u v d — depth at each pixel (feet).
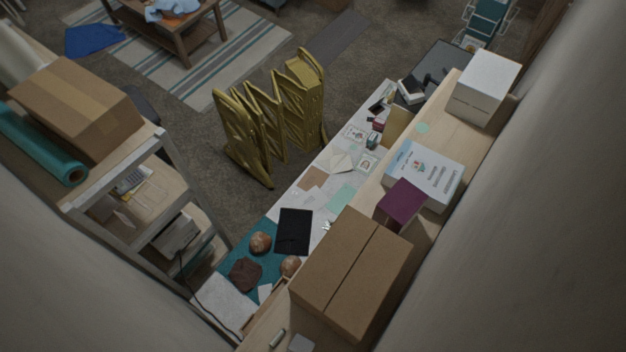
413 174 2.964
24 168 3.170
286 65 7.633
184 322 3.071
